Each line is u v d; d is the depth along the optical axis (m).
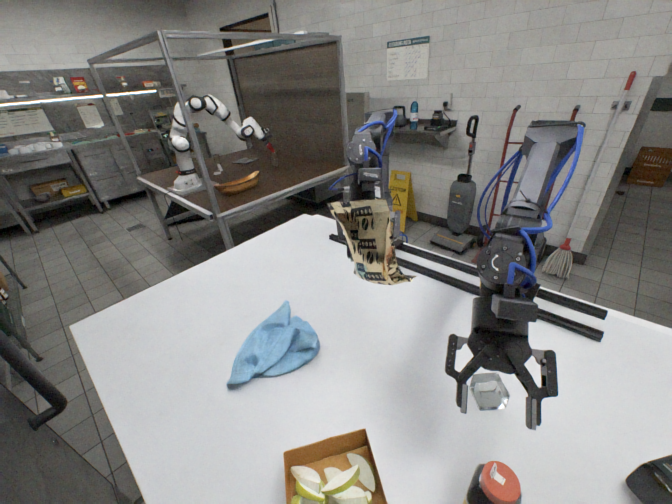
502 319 0.405
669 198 3.240
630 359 0.632
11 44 3.420
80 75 3.901
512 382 0.606
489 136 2.399
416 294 0.861
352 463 0.491
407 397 0.595
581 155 2.056
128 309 0.897
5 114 3.535
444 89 2.479
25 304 2.429
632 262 2.325
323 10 2.928
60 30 3.658
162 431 0.572
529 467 0.479
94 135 4.170
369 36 2.723
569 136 0.524
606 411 0.545
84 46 3.850
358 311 0.818
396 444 0.523
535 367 0.632
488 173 2.527
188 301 0.909
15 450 0.516
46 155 3.534
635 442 0.498
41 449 0.600
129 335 0.802
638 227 2.768
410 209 3.137
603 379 0.598
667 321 1.805
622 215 2.988
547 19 1.883
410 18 2.423
